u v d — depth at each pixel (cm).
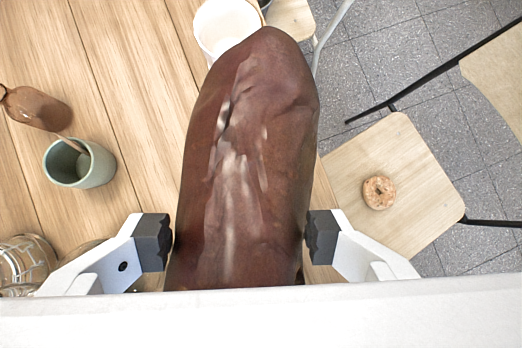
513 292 6.5
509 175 123.9
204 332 5.4
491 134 124.7
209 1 32.4
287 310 5.9
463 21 128.3
